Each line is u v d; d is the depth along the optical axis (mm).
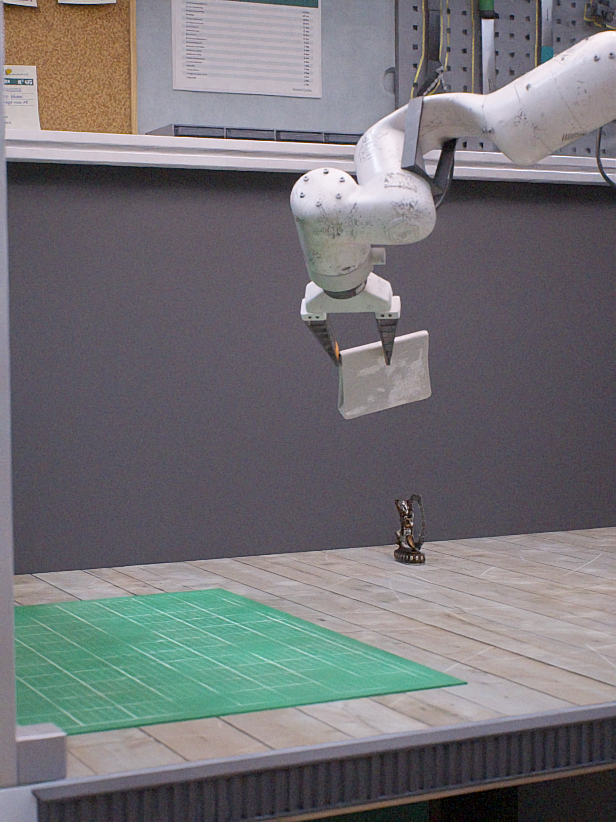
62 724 1339
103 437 2198
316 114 3033
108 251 2188
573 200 2538
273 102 2994
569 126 1559
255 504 2310
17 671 1544
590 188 2552
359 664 1566
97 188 2176
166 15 2895
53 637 1711
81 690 1462
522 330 2506
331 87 3044
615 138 3309
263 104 2986
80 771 1206
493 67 3138
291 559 2277
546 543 2421
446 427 2451
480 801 2840
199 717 1363
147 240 2213
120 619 1812
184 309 2243
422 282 2418
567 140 1577
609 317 2582
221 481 2283
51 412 2163
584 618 1810
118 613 1850
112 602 1923
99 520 2202
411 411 2421
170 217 2227
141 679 1506
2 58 1135
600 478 2591
